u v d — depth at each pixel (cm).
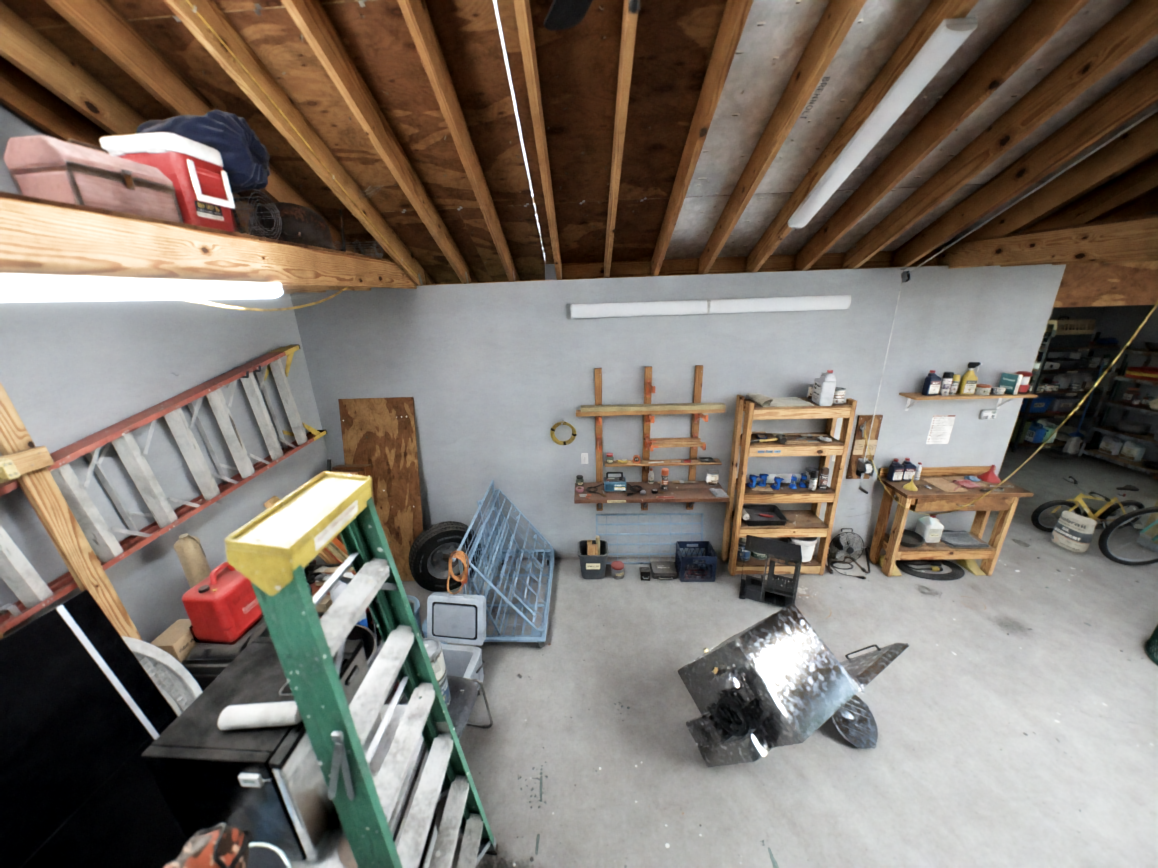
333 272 232.4
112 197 131.0
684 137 221.5
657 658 306.8
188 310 262.0
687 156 221.3
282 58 176.3
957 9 146.8
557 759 242.1
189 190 154.7
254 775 117.1
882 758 235.8
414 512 392.0
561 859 198.7
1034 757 232.7
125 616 200.4
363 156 230.9
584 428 382.8
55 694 161.7
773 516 385.0
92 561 189.7
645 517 410.4
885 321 342.2
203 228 154.4
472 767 239.5
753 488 370.4
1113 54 164.1
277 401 336.8
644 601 364.0
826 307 335.6
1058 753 234.1
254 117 204.6
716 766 227.5
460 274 329.8
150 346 238.4
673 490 373.5
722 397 368.3
